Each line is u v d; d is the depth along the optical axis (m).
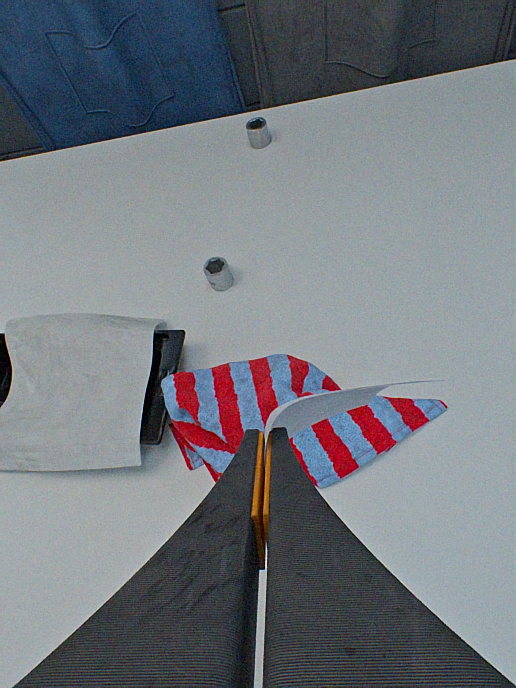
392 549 0.446
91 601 0.481
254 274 0.651
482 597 0.413
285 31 0.890
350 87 0.970
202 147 0.820
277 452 0.102
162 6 0.850
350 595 0.066
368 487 0.479
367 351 0.556
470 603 0.412
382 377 0.535
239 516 0.084
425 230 0.626
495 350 0.523
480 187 0.643
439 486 0.465
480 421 0.488
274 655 0.060
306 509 0.084
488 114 0.710
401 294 0.585
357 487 0.481
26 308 0.714
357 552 0.073
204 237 0.708
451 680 0.054
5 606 0.497
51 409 0.573
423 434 0.494
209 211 0.734
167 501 0.516
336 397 0.155
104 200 0.804
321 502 0.085
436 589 0.423
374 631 0.061
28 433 0.546
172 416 0.505
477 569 0.424
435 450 0.483
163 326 0.640
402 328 0.561
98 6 0.795
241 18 0.888
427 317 0.561
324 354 0.566
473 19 0.873
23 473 0.572
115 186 0.817
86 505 0.534
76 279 0.722
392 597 0.065
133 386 0.540
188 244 0.708
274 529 0.080
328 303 0.601
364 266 0.618
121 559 0.496
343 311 0.590
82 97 1.006
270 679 0.057
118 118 1.028
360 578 0.069
